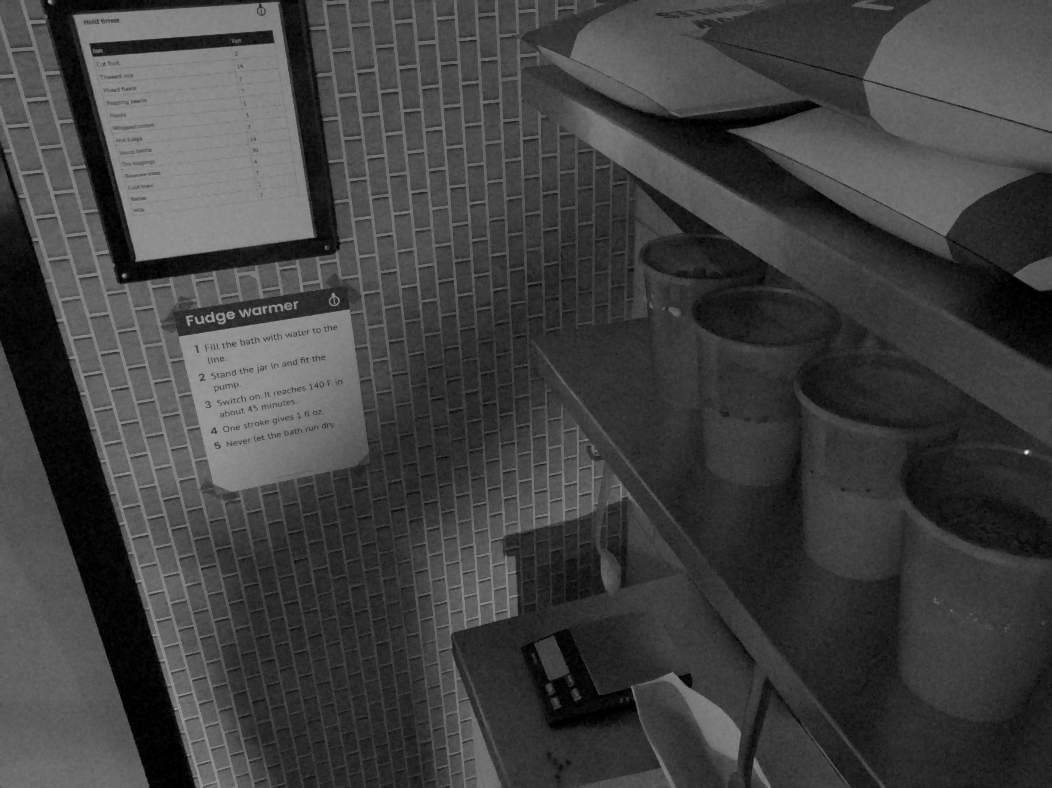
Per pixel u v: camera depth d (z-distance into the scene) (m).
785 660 0.672
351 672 1.583
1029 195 0.446
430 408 1.398
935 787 0.582
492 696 1.226
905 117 0.461
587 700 1.187
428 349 1.352
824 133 0.562
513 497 1.524
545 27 0.887
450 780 1.784
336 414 1.351
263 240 1.197
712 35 0.576
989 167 0.470
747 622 0.714
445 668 1.648
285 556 1.435
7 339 1.156
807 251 0.550
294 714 1.585
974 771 0.591
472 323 1.355
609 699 1.190
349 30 1.125
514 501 1.528
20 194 1.094
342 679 1.584
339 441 1.372
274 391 1.304
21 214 1.103
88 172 1.094
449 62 1.179
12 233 1.104
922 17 0.458
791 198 0.601
